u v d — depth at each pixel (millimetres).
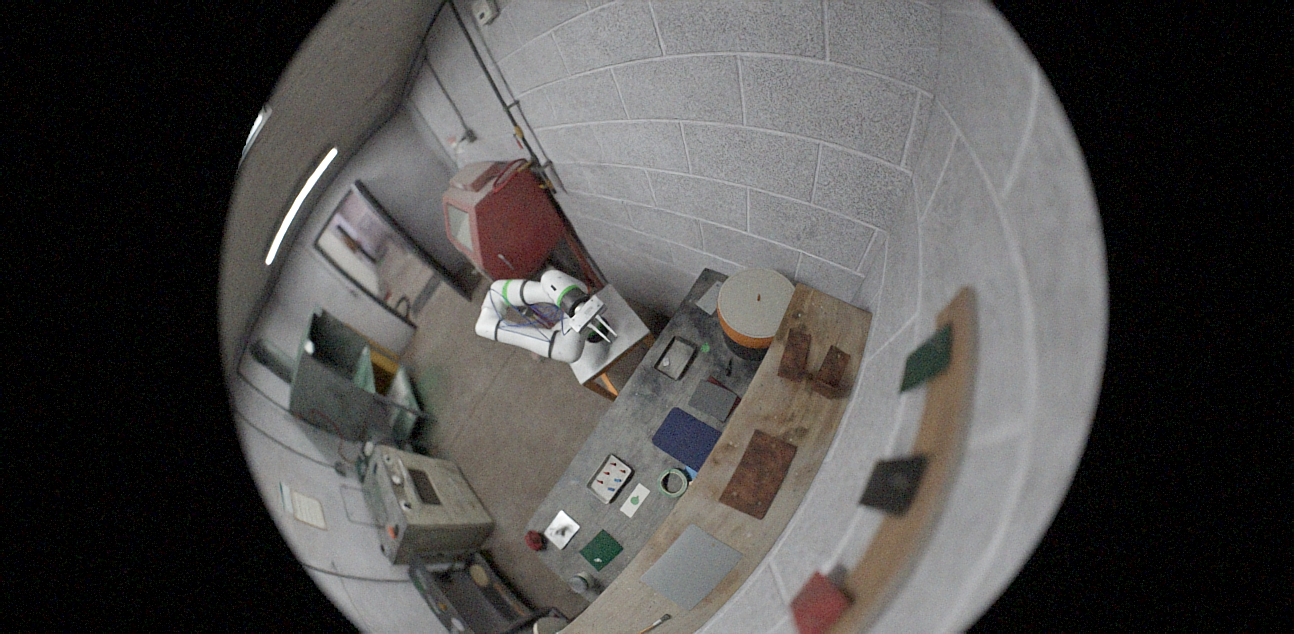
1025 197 59
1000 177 92
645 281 1873
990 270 117
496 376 2287
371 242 6484
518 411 2047
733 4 324
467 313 2876
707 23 393
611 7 425
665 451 888
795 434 436
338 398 1089
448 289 3292
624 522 774
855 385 439
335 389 1063
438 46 694
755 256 1016
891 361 312
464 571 1093
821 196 634
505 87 875
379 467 1000
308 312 1374
